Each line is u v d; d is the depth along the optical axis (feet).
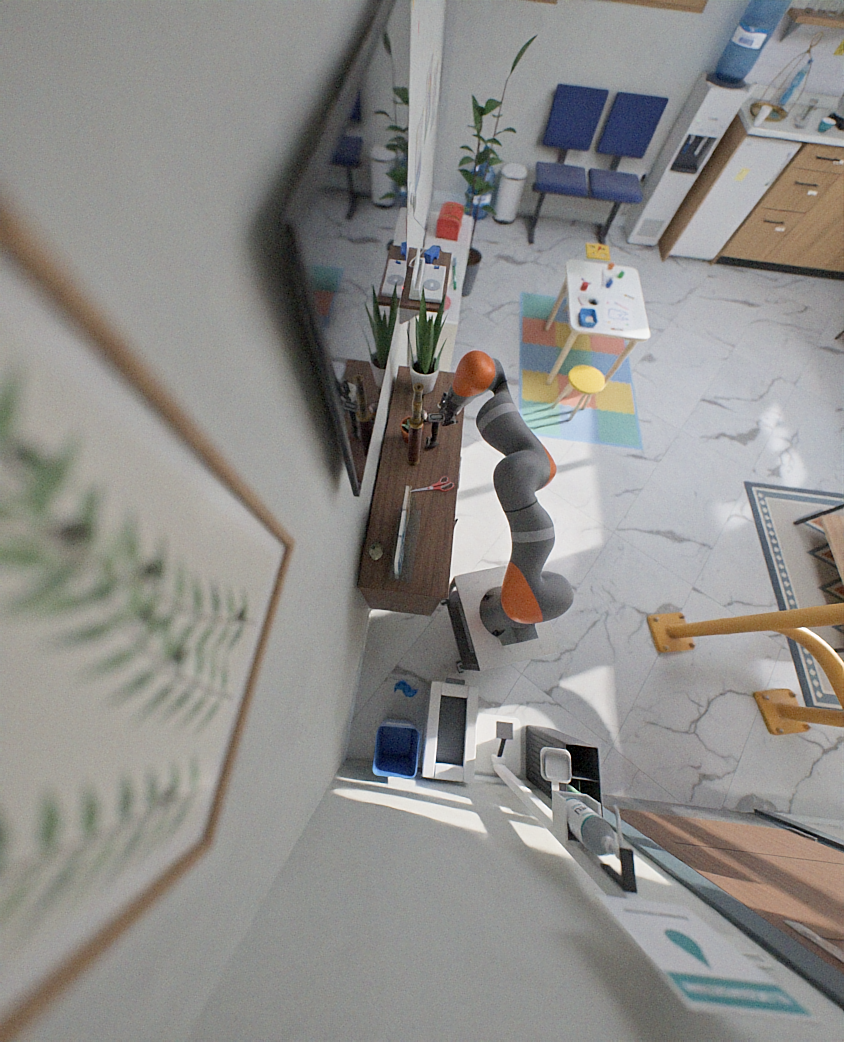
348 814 3.632
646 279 10.626
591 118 9.368
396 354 5.458
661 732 5.906
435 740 5.112
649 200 10.221
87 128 0.616
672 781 5.643
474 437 8.038
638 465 7.980
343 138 1.363
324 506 2.472
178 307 0.880
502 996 1.784
